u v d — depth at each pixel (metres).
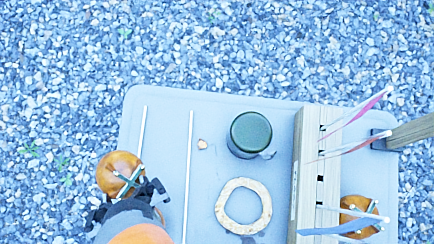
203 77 1.739
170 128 0.936
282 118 0.952
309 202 0.831
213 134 0.937
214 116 0.946
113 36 1.753
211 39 1.778
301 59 1.778
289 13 1.822
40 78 1.711
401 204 1.669
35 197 1.606
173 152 0.925
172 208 0.900
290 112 0.956
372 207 0.813
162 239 0.485
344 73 1.773
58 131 1.671
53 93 1.703
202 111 0.947
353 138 0.949
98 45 1.745
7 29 1.752
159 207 0.899
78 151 1.651
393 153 0.946
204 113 0.946
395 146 0.906
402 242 1.633
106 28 1.768
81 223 1.597
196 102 0.951
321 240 0.817
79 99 1.695
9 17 1.759
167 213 0.897
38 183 1.628
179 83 1.728
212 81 1.736
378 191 0.927
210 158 0.926
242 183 0.900
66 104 1.691
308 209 0.828
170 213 0.897
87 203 1.613
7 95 1.689
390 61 1.800
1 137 1.651
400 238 1.634
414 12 1.851
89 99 1.701
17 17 1.766
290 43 1.797
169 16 1.786
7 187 1.617
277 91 1.742
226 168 0.923
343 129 0.953
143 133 0.931
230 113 0.949
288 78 1.757
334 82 1.763
